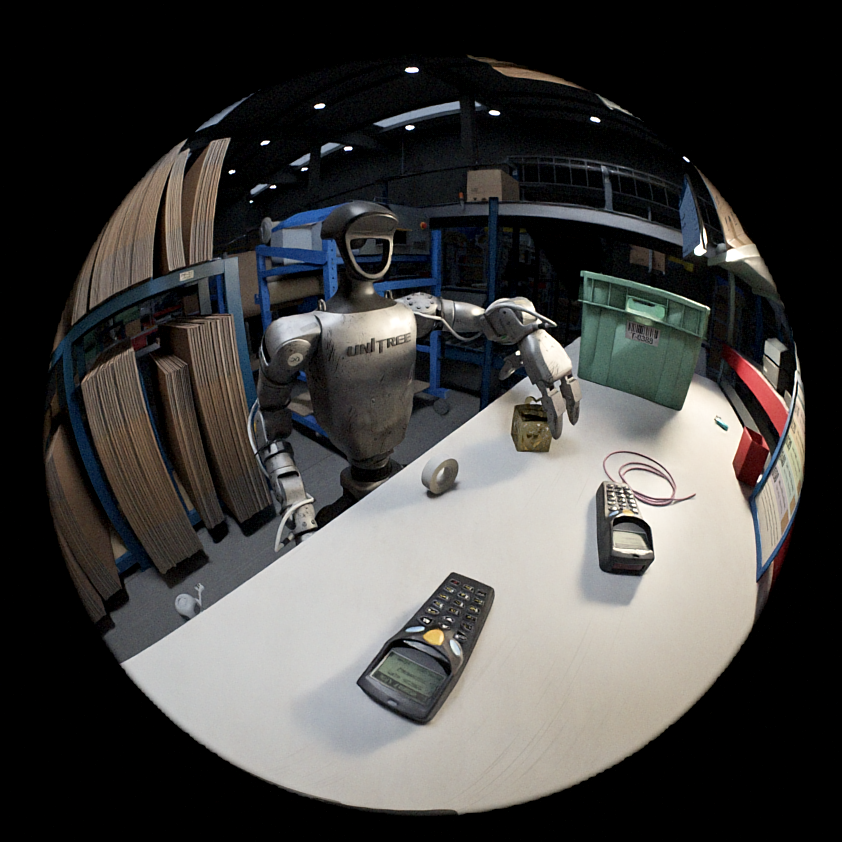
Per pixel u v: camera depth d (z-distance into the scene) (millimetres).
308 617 278
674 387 686
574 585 307
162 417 1409
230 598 281
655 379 719
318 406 582
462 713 194
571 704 184
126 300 777
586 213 1457
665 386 704
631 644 225
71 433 843
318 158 11610
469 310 627
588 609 277
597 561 332
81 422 708
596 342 791
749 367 580
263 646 239
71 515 550
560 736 153
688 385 658
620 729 132
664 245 1349
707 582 258
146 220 570
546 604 291
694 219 505
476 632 245
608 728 141
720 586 241
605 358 792
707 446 546
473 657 245
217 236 22077
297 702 191
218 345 1054
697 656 167
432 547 369
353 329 496
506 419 648
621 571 309
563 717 173
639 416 671
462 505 432
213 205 841
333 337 481
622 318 710
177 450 1206
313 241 1656
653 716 123
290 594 300
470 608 265
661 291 594
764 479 319
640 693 166
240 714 159
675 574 288
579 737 145
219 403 1133
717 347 4124
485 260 6461
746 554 262
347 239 431
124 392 781
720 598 224
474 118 6966
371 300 525
